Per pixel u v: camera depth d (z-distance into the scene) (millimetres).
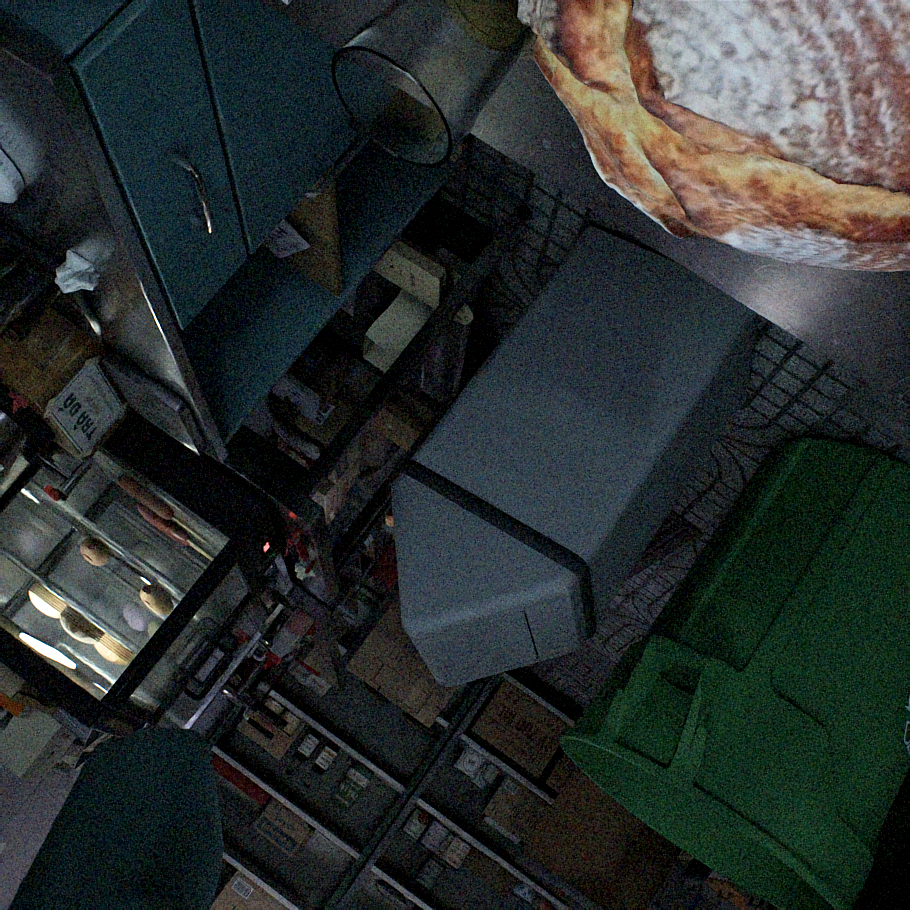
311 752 5805
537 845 4503
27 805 3683
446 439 1880
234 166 1232
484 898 5923
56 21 912
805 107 367
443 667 1908
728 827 2334
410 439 3032
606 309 1956
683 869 6051
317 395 2883
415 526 1812
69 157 1010
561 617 1832
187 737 112
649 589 3613
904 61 353
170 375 1504
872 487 2038
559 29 399
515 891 5616
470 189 2238
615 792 2339
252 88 1163
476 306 2666
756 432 2338
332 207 1643
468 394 1916
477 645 1851
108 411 1728
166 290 1274
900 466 2067
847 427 2110
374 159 2012
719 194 415
